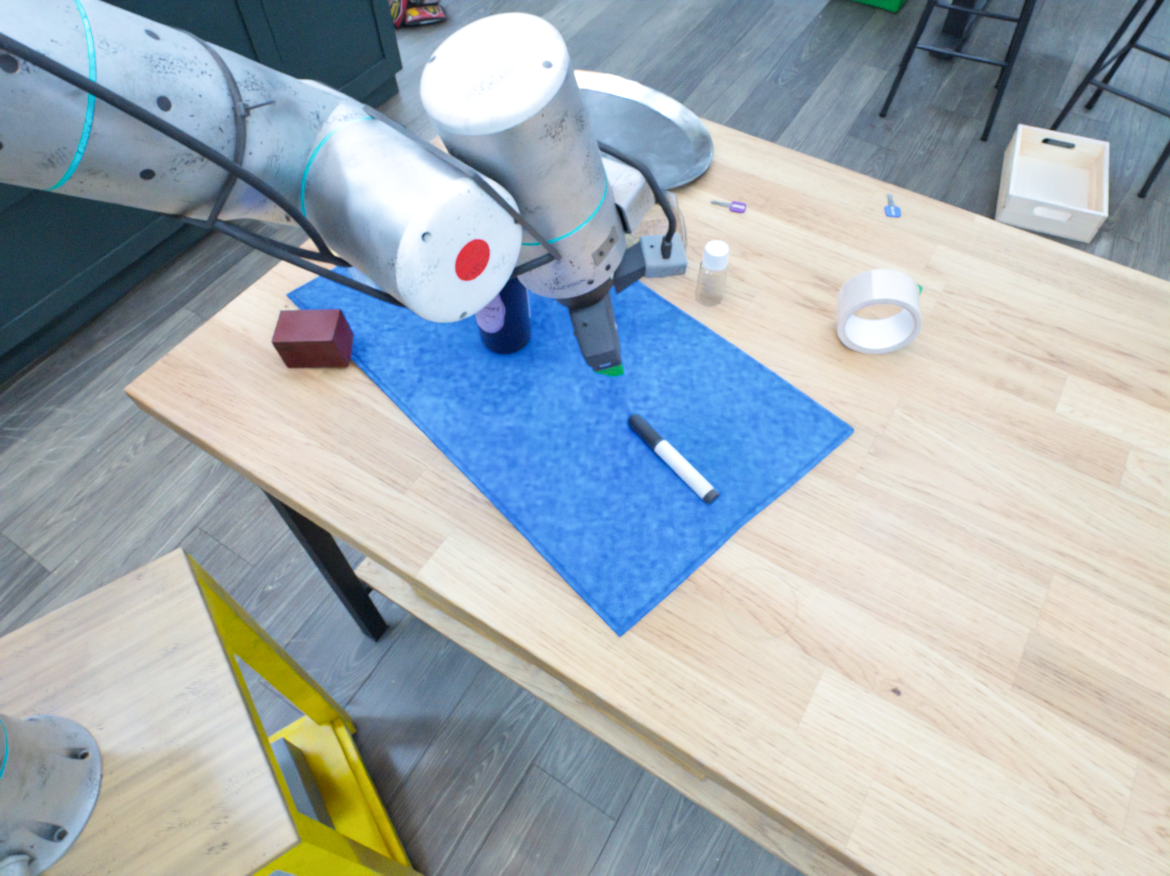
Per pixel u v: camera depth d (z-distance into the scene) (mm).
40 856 703
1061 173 2485
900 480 835
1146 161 2532
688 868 1376
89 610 856
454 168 479
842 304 904
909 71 2846
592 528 800
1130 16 2206
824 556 784
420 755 1488
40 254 1919
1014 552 785
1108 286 1002
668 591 759
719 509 812
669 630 741
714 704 700
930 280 1010
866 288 881
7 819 661
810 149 2579
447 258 479
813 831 641
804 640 734
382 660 1595
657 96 1228
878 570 775
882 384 911
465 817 1425
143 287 2225
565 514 810
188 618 850
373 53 2551
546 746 1496
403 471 846
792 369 925
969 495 824
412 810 1433
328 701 1349
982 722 690
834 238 1058
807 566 778
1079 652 726
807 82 2808
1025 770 667
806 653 727
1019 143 2422
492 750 1493
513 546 793
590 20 3070
